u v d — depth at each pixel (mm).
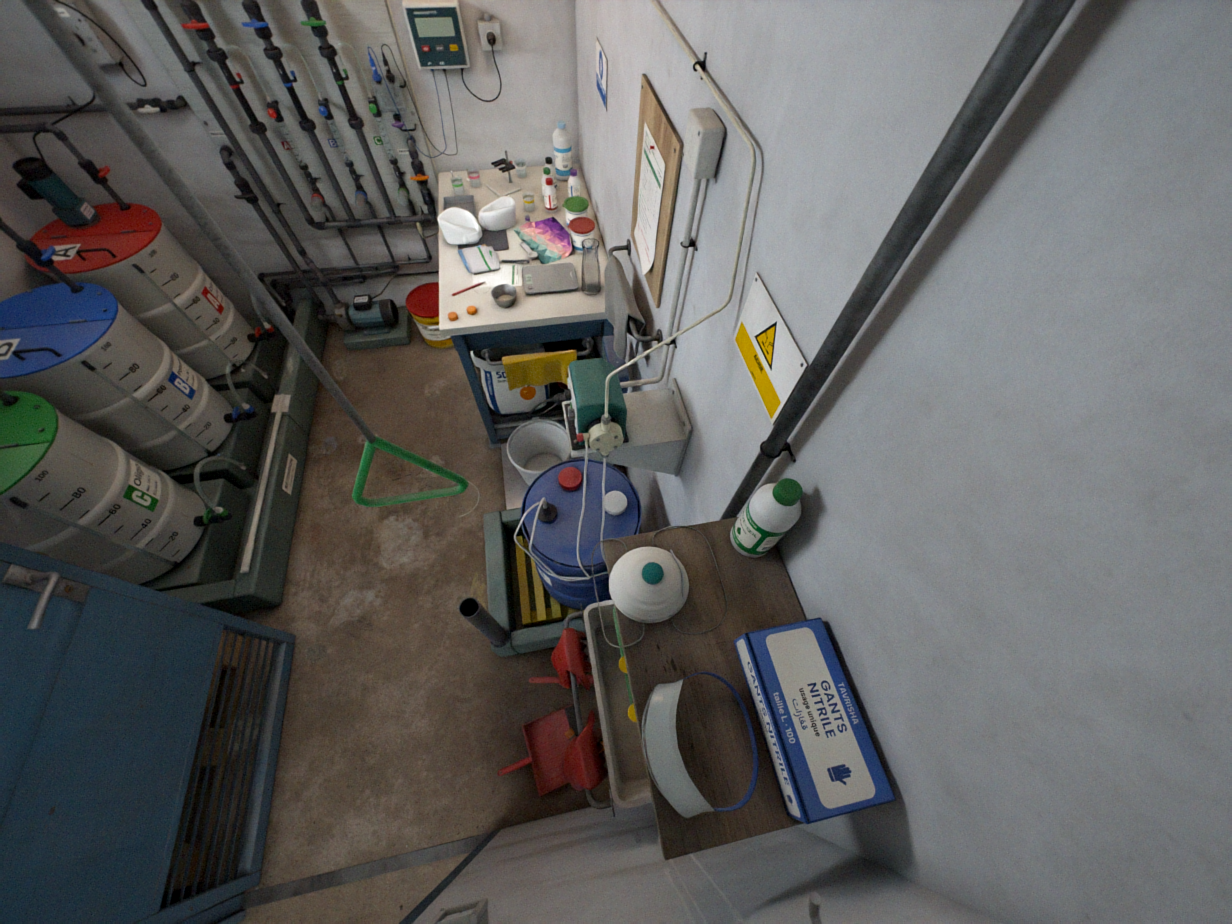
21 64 1699
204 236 2321
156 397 1842
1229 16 224
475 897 900
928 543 461
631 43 1185
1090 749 339
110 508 1570
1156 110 254
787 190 608
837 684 620
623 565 728
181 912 1245
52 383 1585
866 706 607
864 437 531
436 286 2694
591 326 1938
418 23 1756
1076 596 332
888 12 414
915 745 525
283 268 2538
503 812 1658
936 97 381
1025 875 409
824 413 601
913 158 411
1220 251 239
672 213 1058
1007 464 368
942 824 501
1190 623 273
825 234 545
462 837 1618
